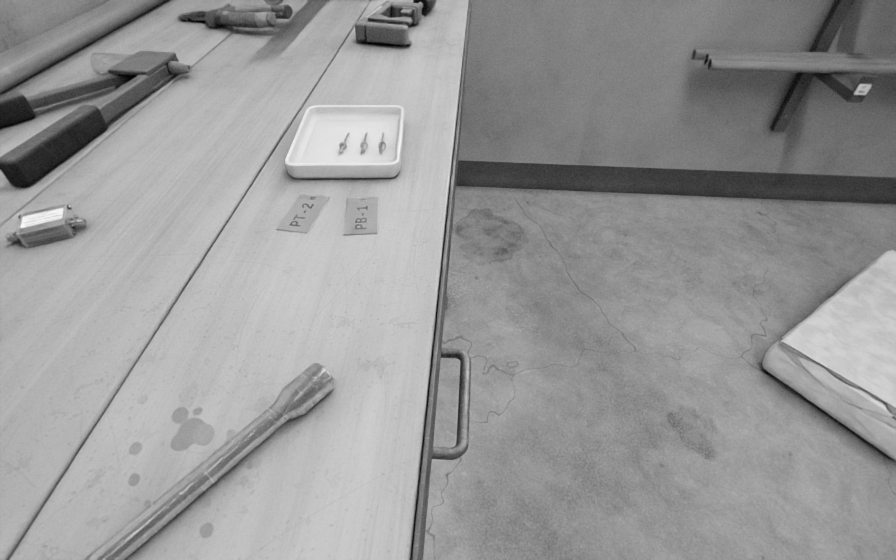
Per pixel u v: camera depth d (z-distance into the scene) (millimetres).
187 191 407
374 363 279
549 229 1820
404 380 270
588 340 1431
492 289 1586
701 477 1133
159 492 225
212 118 507
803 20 1519
